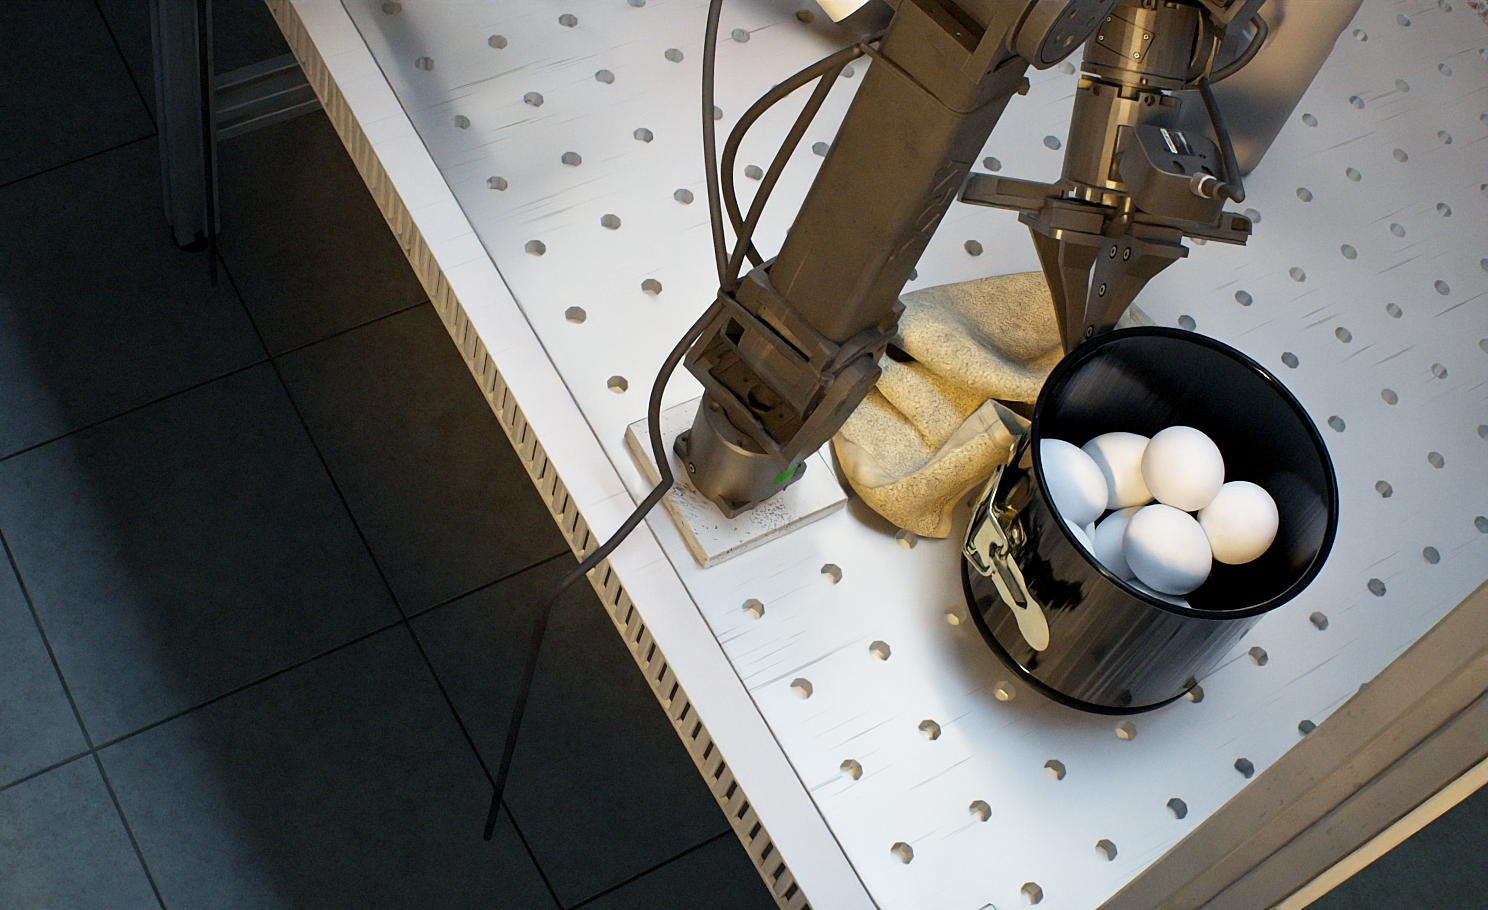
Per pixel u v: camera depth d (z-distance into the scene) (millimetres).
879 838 967
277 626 1835
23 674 1756
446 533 1923
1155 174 914
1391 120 1317
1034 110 1248
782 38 1237
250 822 1730
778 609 1024
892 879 957
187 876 1692
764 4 1249
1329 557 1112
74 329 1957
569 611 1906
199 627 1818
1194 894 703
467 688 1842
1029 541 962
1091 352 983
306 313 2022
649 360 1089
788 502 1045
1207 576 1016
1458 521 1145
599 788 1817
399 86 1156
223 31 2197
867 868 958
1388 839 574
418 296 2061
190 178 1922
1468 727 525
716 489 1024
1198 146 941
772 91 845
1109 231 1006
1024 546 969
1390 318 1219
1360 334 1206
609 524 1034
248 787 1747
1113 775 1011
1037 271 1159
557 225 1125
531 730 1833
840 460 1068
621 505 1041
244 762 1759
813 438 969
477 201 1122
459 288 1092
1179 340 1000
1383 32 1366
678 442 1039
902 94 816
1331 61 1336
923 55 797
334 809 1753
